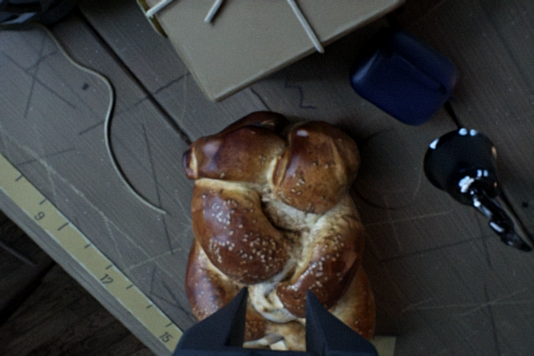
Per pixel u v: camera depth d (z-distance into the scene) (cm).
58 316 169.1
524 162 36.3
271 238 33.2
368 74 32.0
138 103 36.8
